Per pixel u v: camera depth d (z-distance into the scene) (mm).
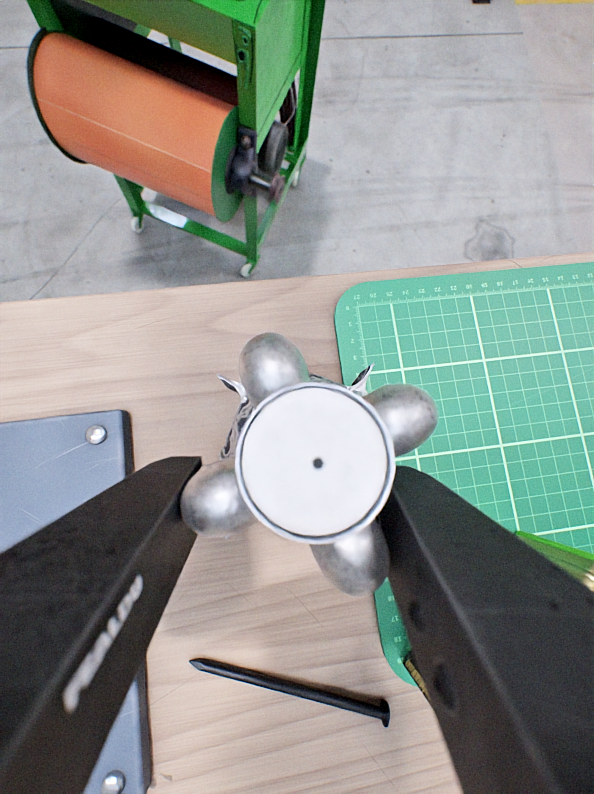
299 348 164
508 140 1234
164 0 484
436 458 157
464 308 169
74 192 1097
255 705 141
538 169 1225
